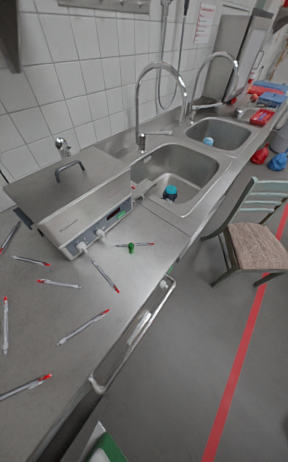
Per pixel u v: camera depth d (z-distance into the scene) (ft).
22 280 1.532
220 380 3.239
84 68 1.919
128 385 3.136
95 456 1.931
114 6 1.818
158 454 2.653
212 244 5.231
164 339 3.614
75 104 2.049
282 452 2.722
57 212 1.190
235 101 5.229
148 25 2.260
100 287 1.525
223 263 4.832
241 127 4.184
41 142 1.971
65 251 1.474
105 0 1.727
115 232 1.922
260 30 3.736
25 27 1.403
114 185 1.533
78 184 1.383
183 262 4.793
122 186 1.646
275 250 3.363
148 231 1.953
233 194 6.830
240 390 3.163
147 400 3.024
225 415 2.950
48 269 1.609
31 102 1.699
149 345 3.536
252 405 3.045
